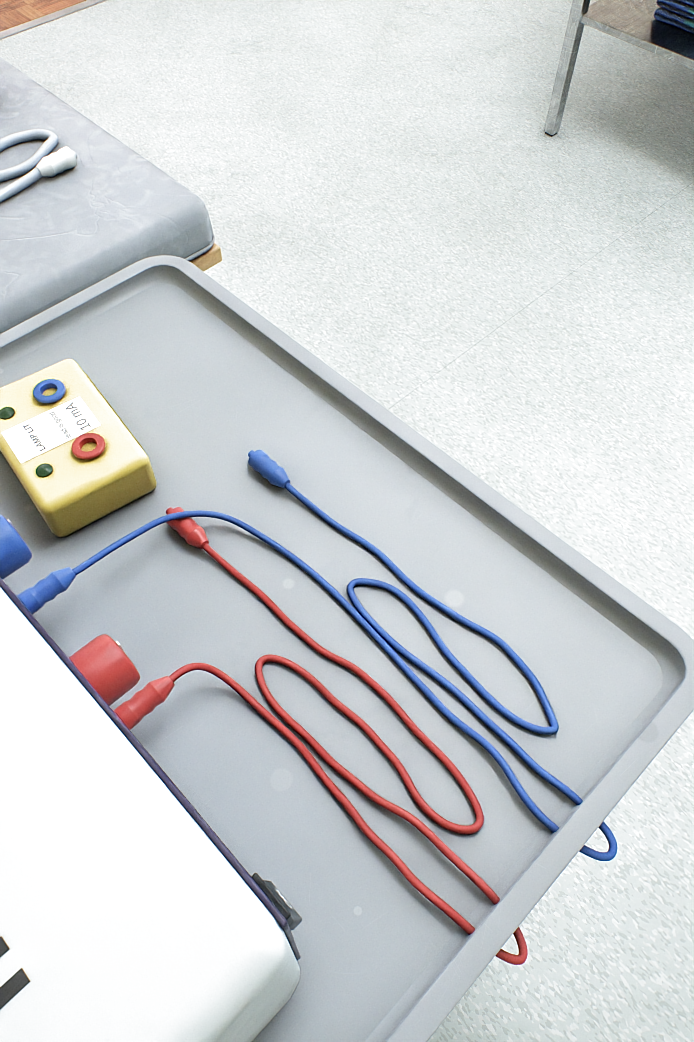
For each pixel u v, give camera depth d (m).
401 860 0.371
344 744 0.408
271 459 0.503
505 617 0.450
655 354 1.710
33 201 0.809
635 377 1.671
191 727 0.413
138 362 0.565
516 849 0.380
